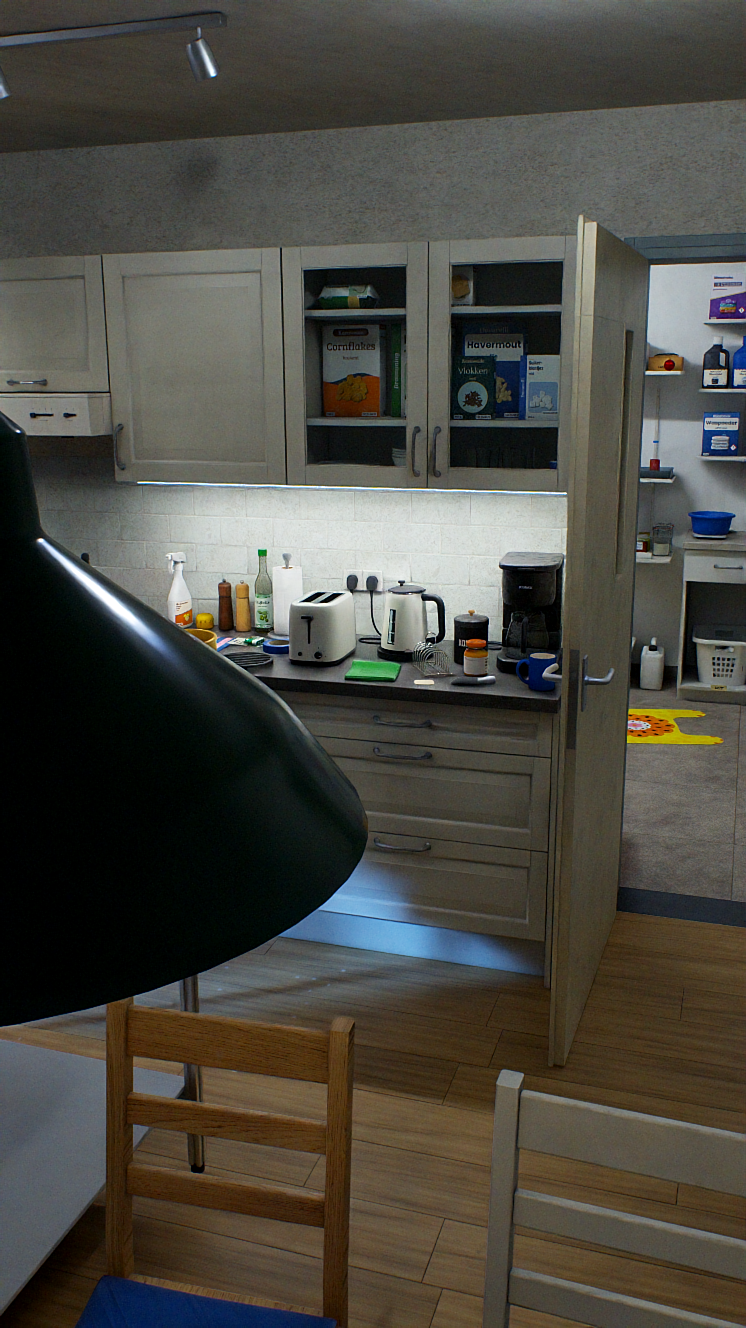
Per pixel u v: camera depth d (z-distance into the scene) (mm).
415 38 2623
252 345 3481
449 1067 3044
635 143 3343
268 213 3723
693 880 4150
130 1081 1710
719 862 4300
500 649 3731
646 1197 2560
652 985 3444
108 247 3921
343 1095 1606
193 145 3746
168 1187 1698
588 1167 2658
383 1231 2464
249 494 3976
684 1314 1438
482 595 3805
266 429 3528
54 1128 2450
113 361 3631
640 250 3395
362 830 581
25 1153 2371
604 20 2496
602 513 2914
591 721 3013
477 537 3764
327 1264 1638
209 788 496
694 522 6264
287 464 3533
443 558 3816
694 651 6759
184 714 520
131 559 4178
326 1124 1633
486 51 2734
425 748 3366
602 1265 2367
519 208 3483
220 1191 1678
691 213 3341
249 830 500
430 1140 2755
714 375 6213
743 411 6382
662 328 6410
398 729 3382
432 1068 3040
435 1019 3270
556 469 3290
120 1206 1709
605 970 3532
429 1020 3265
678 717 6091
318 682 3377
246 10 2413
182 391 3584
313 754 586
